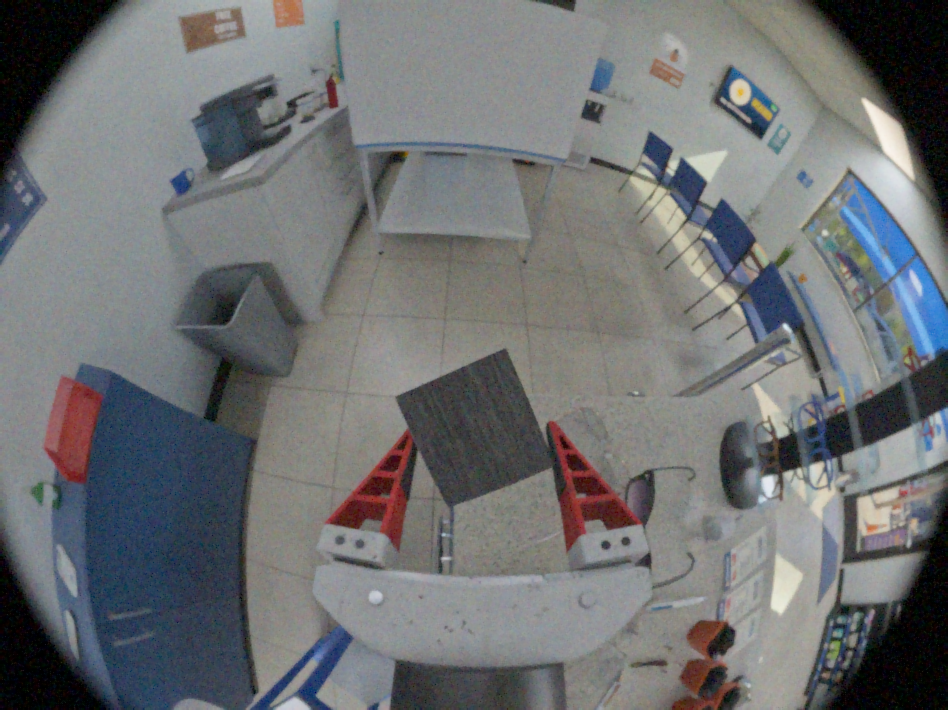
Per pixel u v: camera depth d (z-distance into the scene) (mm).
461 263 1694
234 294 995
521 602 67
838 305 1328
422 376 1342
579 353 1476
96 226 293
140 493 385
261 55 665
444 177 1713
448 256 1714
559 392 1363
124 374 532
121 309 497
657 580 248
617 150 2547
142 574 279
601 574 72
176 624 303
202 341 870
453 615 64
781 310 874
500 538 277
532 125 913
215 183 621
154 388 698
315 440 1154
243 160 697
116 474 312
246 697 363
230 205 687
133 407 413
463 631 60
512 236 1545
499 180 1833
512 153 1065
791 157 1438
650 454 330
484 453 132
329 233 1332
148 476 434
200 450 699
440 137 987
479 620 63
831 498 1006
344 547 87
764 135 1421
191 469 637
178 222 672
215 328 749
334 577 73
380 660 577
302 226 1040
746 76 918
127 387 394
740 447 323
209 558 606
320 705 213
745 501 280
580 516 96
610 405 359
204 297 901
